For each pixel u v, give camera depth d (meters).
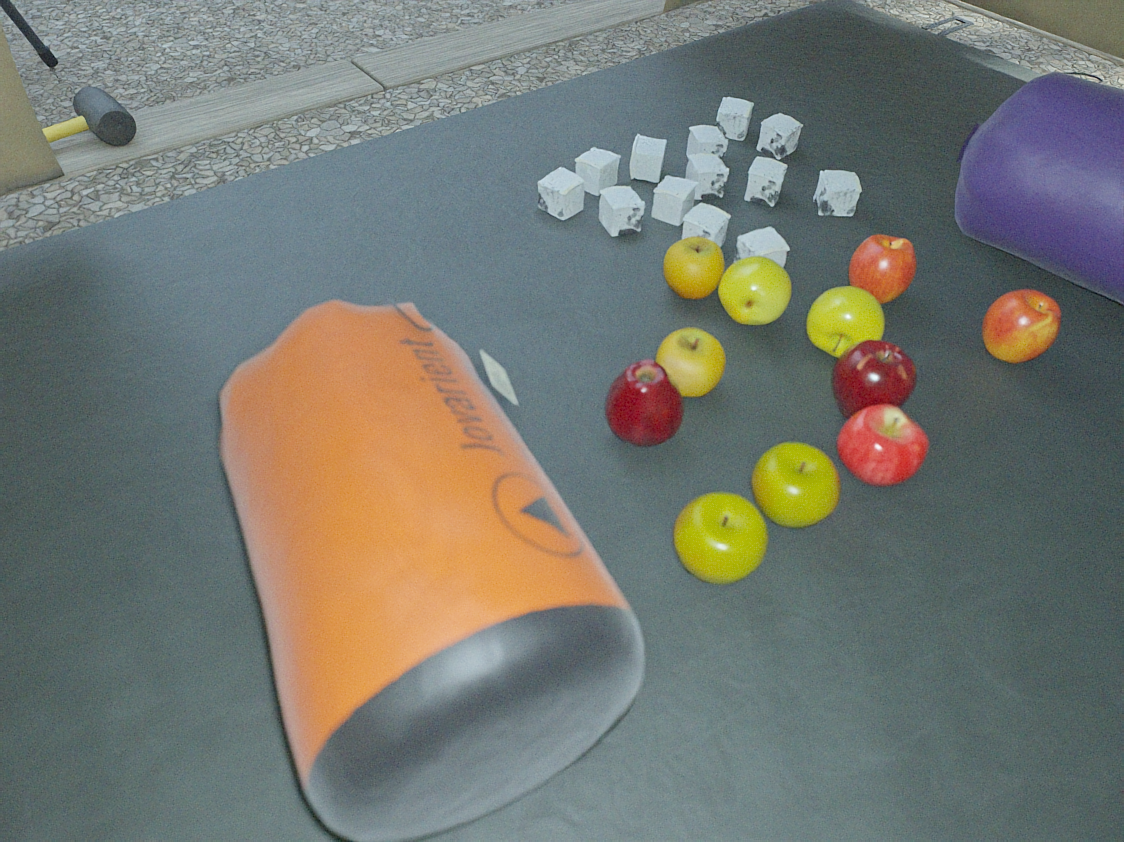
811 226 1.077
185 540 0.698
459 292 0.954
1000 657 0.648
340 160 1.156
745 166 1.185
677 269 0.921
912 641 0.656
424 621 0.421
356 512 0.469
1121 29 1.334
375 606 0.430
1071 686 0.632
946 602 0.682
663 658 0.636
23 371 0.837
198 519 0.714
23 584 0.664
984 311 0.961
